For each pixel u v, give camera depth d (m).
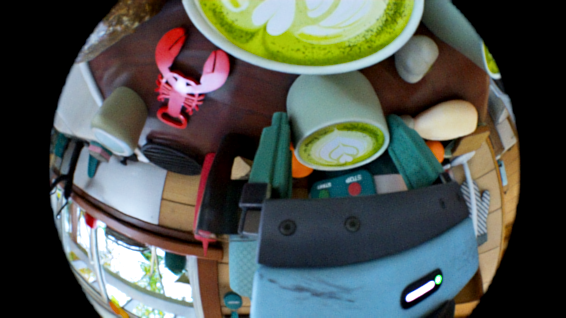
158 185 0.297
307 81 0.091
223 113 0.155
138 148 0.203
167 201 0.301
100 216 0.115
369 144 0.096
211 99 0.131
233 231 0.135
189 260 0.348
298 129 0.094
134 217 0.219
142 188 0.265
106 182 0.181
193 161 0.248
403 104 0.117
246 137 0.200
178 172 0.325
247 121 0.172
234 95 0.130
